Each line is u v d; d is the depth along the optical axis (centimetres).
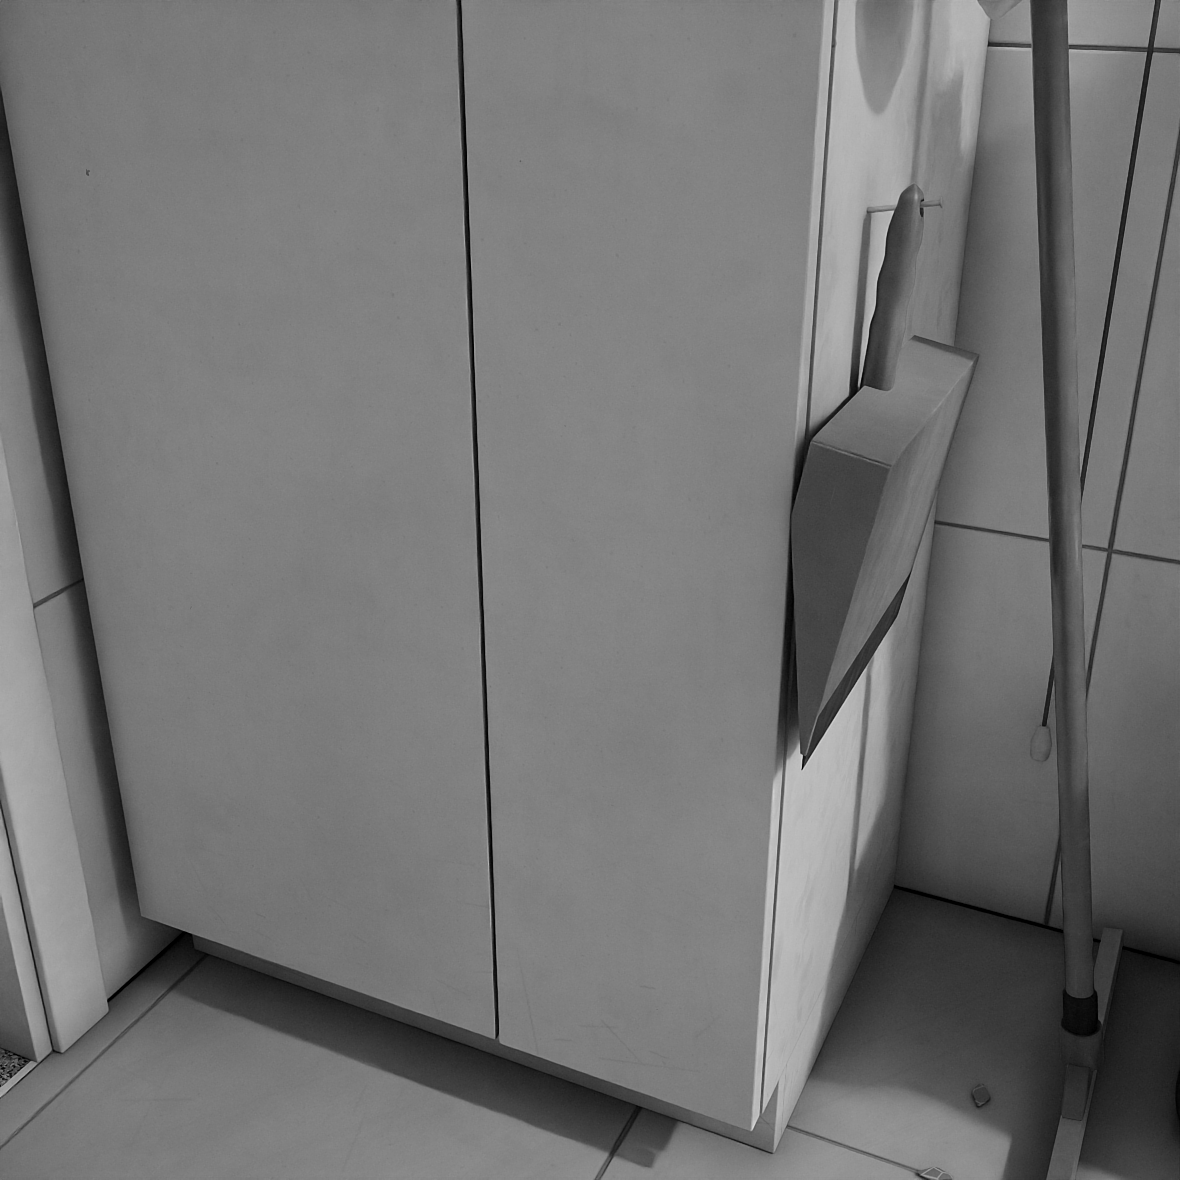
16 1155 114.7
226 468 103.0
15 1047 124.3
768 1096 108.6
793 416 82.4
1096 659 126.9
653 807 98.2
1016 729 132.9
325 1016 129.0
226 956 135.5
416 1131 116.8
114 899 129.0
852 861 122.2
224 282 96.5
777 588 87.2
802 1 73.2
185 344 100.1
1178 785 128.2
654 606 91.7
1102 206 112.1
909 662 129.6
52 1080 122.0
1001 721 133.3
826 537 83.4
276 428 99.5
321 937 119.0
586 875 103.3
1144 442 117.7
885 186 90.1
